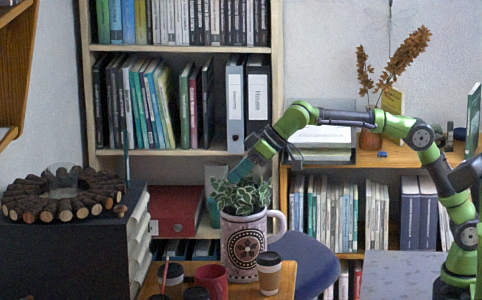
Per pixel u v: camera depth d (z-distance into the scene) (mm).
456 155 3603
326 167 3507
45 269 2454
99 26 3329
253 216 2628
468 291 2655
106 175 2625
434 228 3631
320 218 3612
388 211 3885
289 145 3615
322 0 3652
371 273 2842
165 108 3426
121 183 2601
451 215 2612
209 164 3713
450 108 3814
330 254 3253
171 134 3454
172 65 3646
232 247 2642
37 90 2937
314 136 3521
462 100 3809
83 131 3460
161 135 3454
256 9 3358
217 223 3591
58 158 3162
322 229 3600
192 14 3344
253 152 2382
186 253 3609
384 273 2845
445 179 2577
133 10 3331
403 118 2514
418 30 3485
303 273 3192
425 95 3790
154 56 3631
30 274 2454
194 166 3764
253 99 3410
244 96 3452
